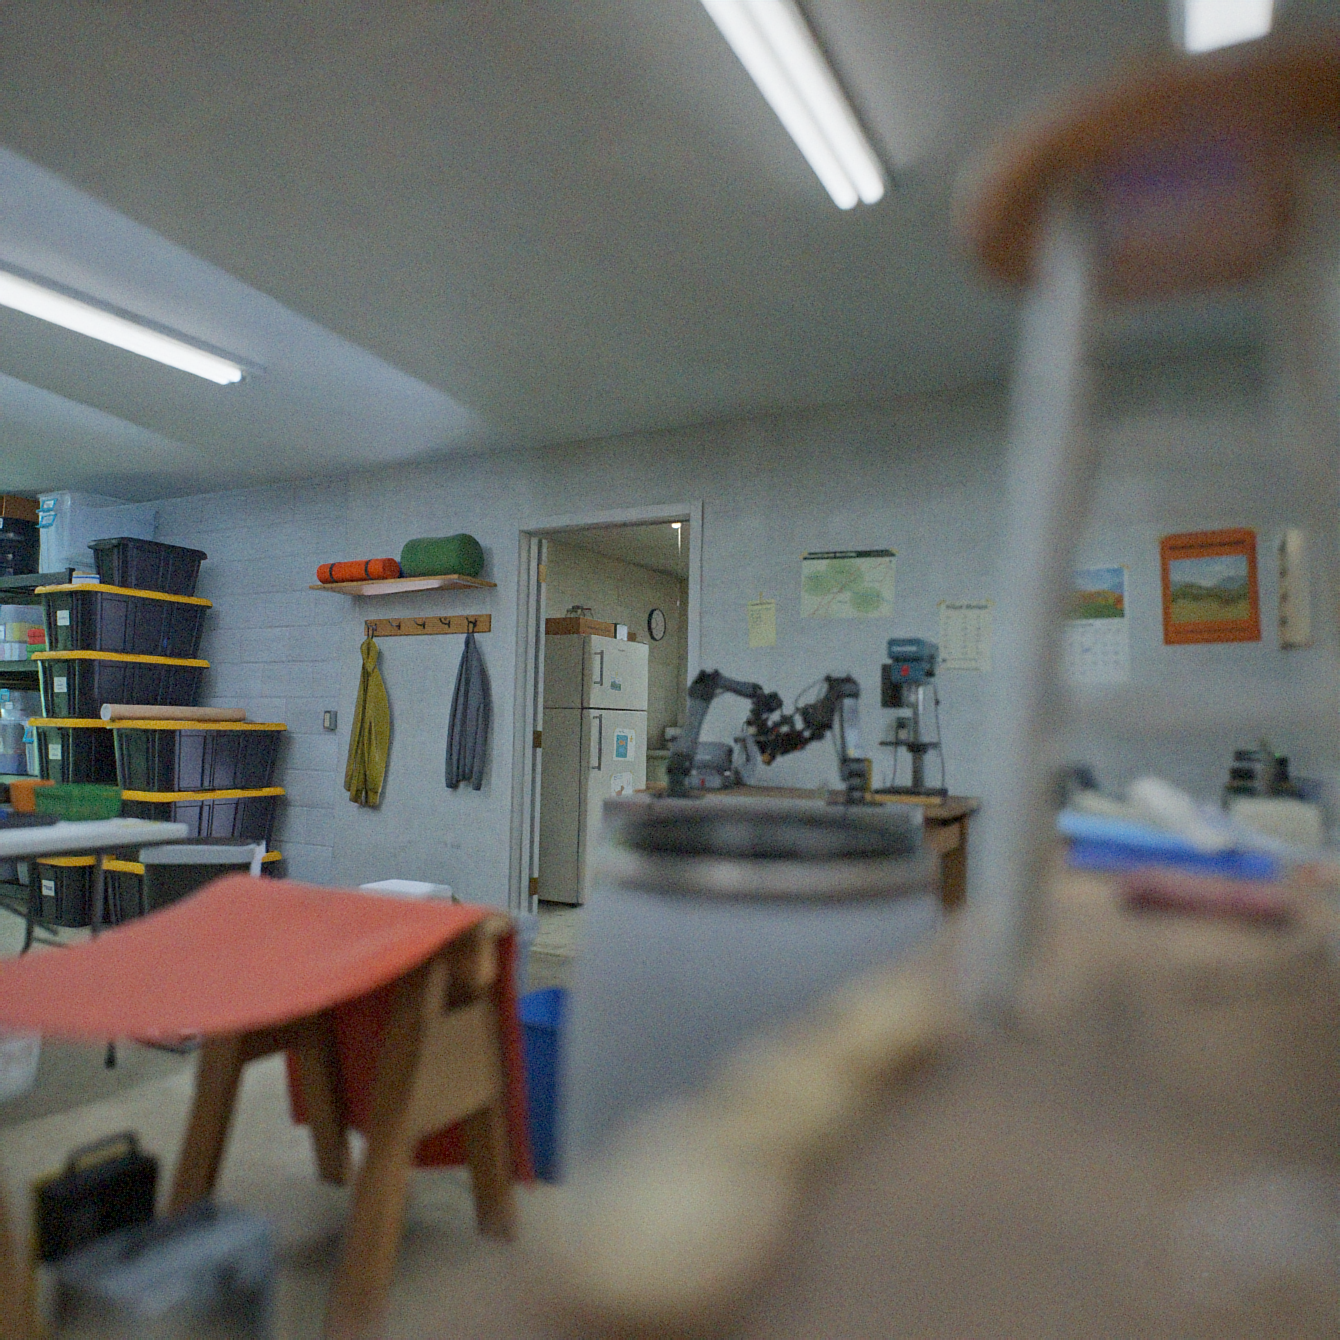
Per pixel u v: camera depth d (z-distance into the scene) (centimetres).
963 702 381.6
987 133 226.0
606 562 746.9
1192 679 345.3
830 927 108.2
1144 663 352.7
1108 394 364.0
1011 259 80.6
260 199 260.7
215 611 589.8
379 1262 172.6
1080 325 67.6
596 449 469.0
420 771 507.6
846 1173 40.9
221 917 200.0
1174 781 345.9
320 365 381.0
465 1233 208.9
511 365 377.1
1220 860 141.8
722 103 217.0
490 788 485.9
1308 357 76.3
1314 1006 68.1
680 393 404.9
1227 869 135.6
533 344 356.0
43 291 311.2
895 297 311.9
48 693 524.5
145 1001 153.6
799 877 108.7
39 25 196.7
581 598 715.8
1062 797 198.4
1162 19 189.1
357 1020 218.8
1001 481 380.0
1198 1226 37.0
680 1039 106.9
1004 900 63.7
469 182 250.5
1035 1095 50.2
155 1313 131.1
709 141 231.1
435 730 504.6
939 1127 45.9
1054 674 65.4
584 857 581.9
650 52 201.1
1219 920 99.8
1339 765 76.5
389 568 491.9
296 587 558.4
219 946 185.9
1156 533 353.5
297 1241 204.4
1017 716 65.1
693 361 369.4
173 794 482.8
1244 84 58.9
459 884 491.2
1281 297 77.2
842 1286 32.5
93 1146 181.5
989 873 64.9
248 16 193.0
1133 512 82.3
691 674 436.4
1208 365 349.1
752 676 423.9
